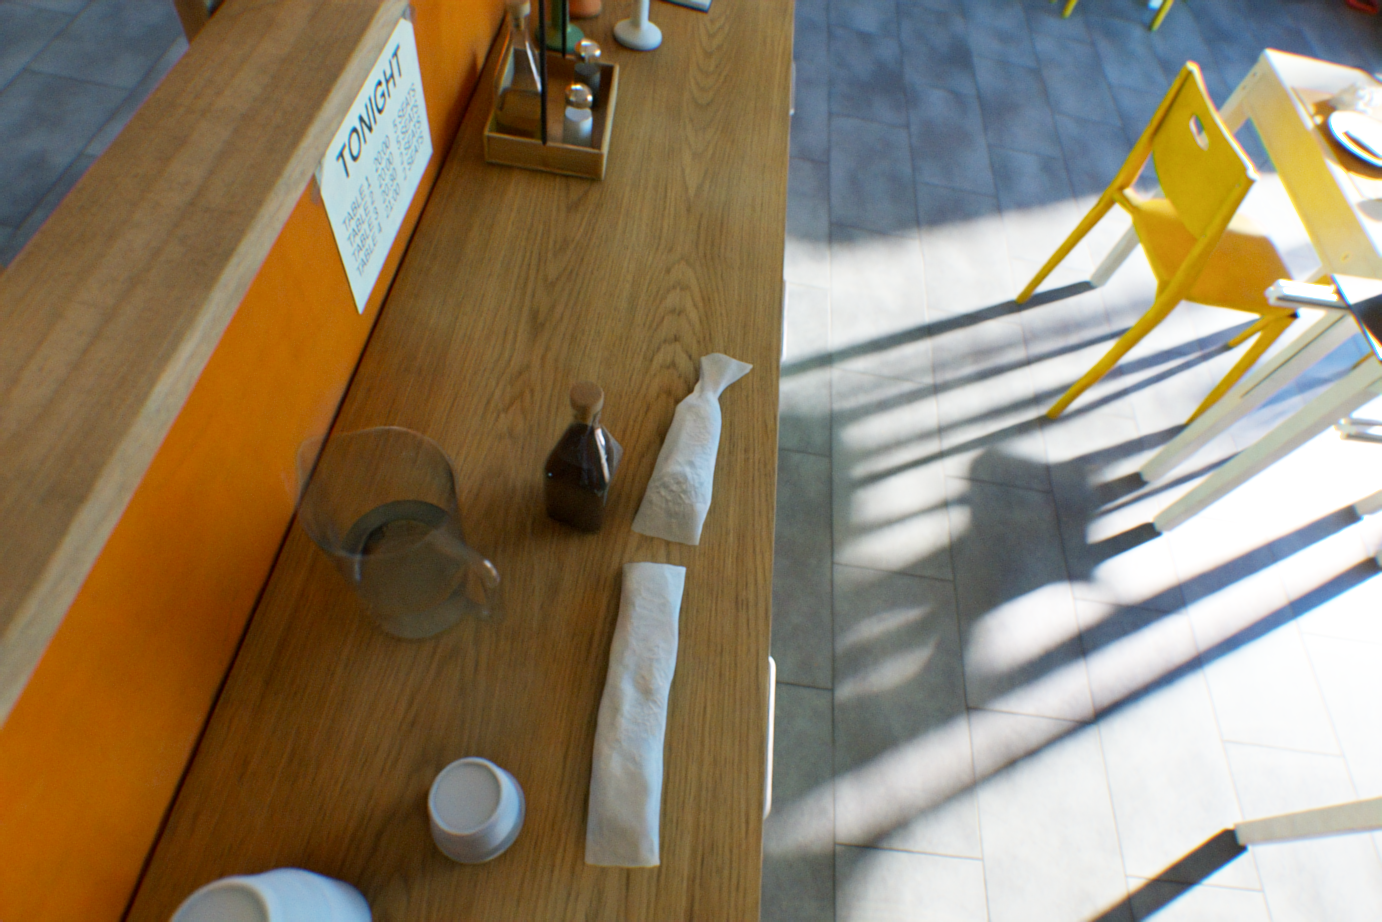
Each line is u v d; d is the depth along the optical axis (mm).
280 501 666
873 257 2366
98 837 485
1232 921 1509
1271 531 2048
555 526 726
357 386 771
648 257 932
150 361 464
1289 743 1731
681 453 758
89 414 439
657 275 919
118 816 503
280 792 575
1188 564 1947
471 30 1003
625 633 664
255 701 605
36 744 418
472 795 519
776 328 905
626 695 634
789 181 2494
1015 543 1895
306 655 629
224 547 584
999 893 1467
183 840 550
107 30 2342
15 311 467
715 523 755
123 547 465
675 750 637
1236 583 1940
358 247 744
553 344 839
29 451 422
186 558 535
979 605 1788
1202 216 1639
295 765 586
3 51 2222
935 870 1470
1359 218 1525
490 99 1041
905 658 1688
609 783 593
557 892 570
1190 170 1655
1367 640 1914
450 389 787
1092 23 3425
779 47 1226
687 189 1010
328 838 565
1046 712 1676
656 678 646
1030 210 2622
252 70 616
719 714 658
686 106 1104
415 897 554
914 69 2979
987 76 3040
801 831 1468
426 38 843
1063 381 2217
